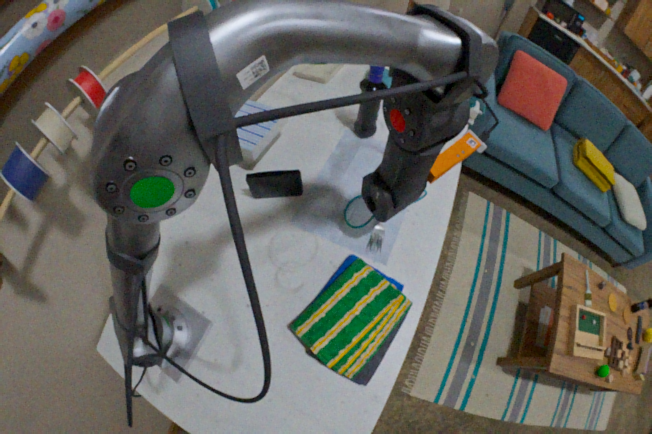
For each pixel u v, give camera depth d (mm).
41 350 232
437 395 1033
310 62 115
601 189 1038
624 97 1394
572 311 768
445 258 1312
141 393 358
